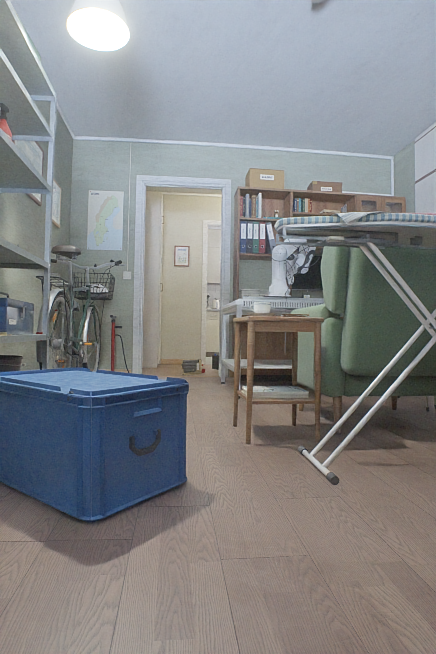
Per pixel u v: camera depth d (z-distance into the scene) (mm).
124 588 740
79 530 957
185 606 693
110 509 1043
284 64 2992
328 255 1961
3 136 1571
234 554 868
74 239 4194
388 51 2795
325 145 4326
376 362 1870
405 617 662
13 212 2712
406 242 1585
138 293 4246
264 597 721
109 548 881
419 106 3488
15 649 576
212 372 4838
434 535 948
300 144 4321
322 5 2402
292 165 4427
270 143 4316
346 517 1052
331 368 1965
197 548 891
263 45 2788
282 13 2481
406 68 2974
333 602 707
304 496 1191
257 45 2789
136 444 1117
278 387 1981
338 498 1177
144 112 3720
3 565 795
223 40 2745
